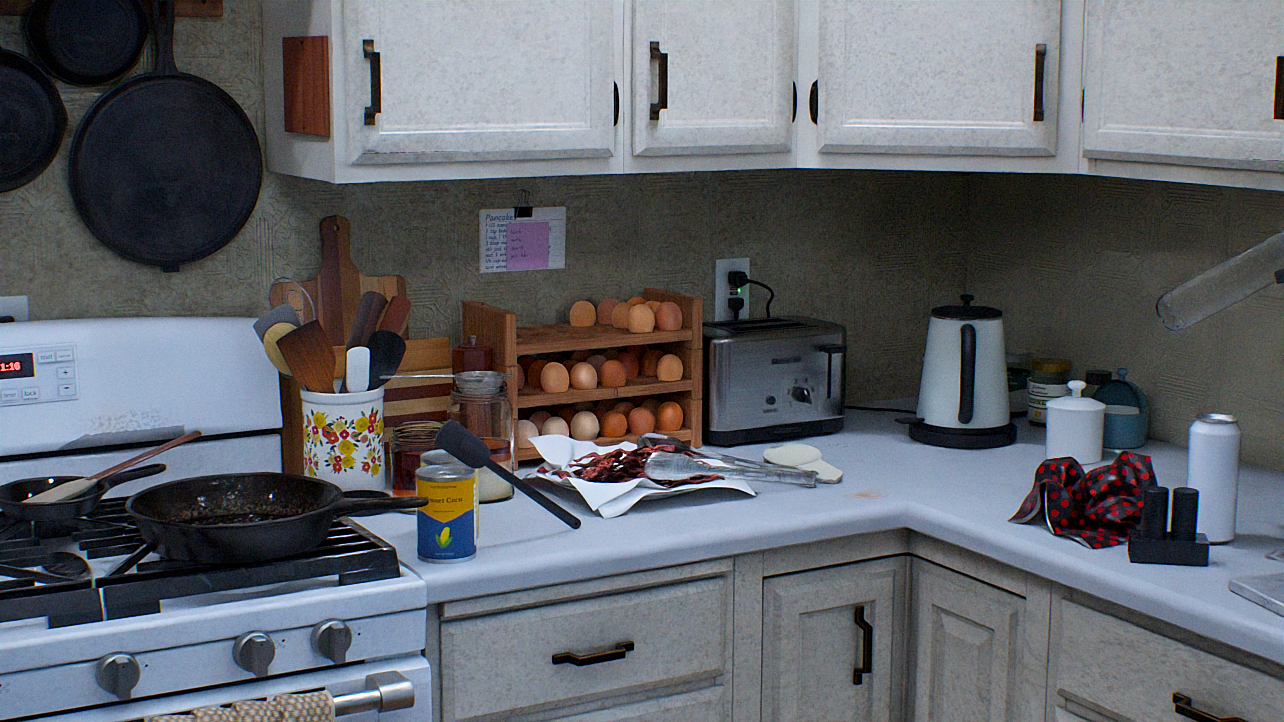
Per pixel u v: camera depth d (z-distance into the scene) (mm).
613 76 2535
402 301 2571
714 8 2600
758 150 2676
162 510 2229
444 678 2206
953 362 2863
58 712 1952
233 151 2550
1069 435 2744
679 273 3013
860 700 2573
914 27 2636
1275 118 2225
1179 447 2873
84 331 2452
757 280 3095
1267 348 2713
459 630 2201
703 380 2856
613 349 2970
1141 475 2367
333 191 2682
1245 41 2303
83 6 2402
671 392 2899
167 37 2481
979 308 2892
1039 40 2583
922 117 2655
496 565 2202
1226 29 2329
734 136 2643
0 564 2077
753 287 3093
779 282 3119
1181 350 2870
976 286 3309
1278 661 1936
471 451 2216
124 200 2485
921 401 2918
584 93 2513
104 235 2484
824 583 2507
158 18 2472
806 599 2489
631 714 2350
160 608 2064
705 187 3013
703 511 2460
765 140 2671
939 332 2878
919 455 2813
